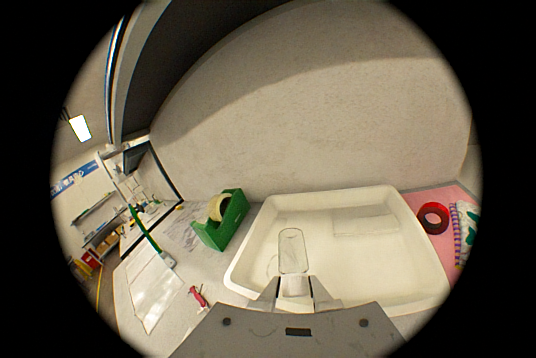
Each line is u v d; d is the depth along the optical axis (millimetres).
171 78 266
